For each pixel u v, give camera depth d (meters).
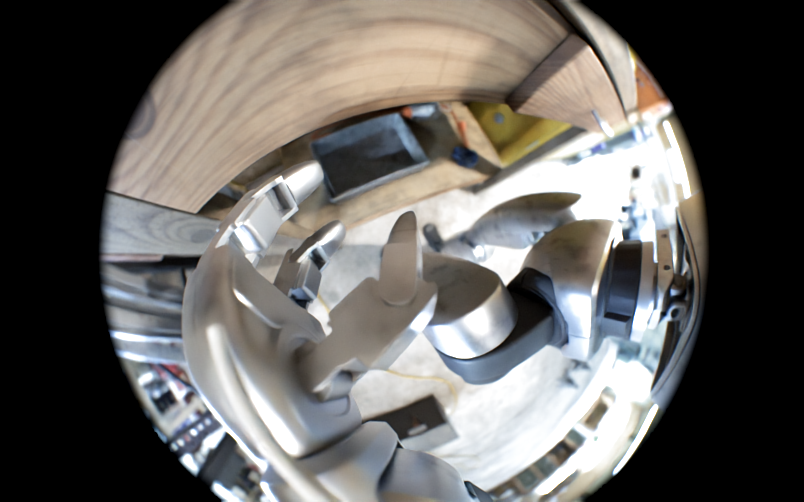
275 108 0.053
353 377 0.057
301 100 0.059
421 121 0.618
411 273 0.062
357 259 0.782
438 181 0.622
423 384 0.823
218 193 0.103
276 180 0.074
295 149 0.532
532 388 0.995
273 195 0.085
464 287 0.140
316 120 0.080
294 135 0.082
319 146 0.504
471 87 0.089
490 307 0.115
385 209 0.590
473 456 0.901
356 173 0.570
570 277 0.085
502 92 0.096
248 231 0.058
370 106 0.089
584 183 1.179
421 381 0.821
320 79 0.051
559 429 1.335
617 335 0.052
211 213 0.091
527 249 0.949
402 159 0.598
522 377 0.960
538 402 1.035
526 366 0.963
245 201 0.064
